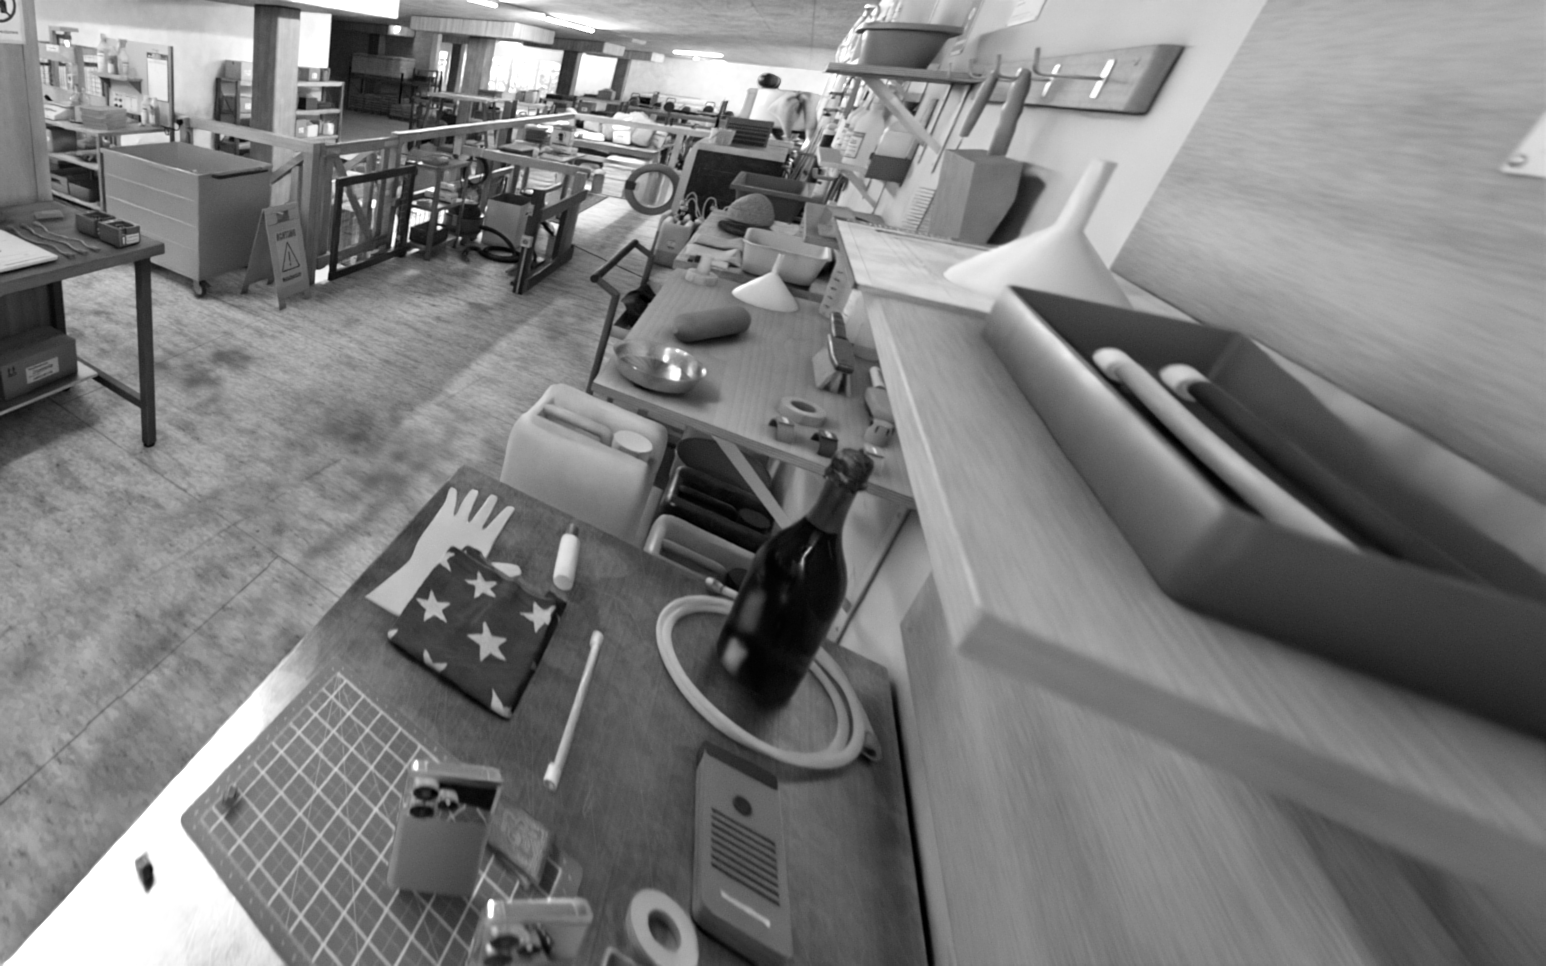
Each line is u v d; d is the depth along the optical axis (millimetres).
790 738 679
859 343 1323
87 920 491
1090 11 892
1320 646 173
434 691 692
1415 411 297
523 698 694
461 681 693
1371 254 344
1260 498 227
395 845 504
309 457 2428
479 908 518
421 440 2602
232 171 3627
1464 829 139
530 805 595
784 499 1880
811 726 694
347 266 4209
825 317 1454
